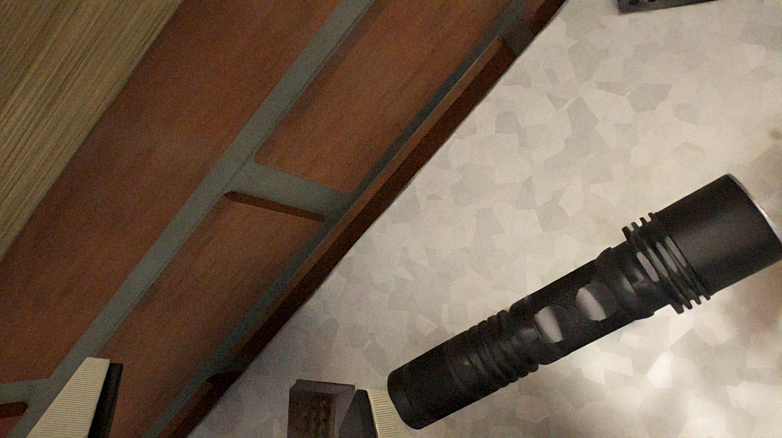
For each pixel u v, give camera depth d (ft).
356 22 0.687
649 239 0.654
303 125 0.736
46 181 0.430
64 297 0.675
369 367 0.891
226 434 0.990
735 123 0.720
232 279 0.880
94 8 0.366
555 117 0.816
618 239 0.761
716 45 0.740
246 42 0.591
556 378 0.772
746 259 0.613
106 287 0.710
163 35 0.526
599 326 0.681
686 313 0.717
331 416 0.867
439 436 0.831
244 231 0.815
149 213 0.669
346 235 1.016
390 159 0.955
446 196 0.872
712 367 0.698
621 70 0.786
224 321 0.952
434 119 0.945
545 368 0.780
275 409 0.955
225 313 0.937
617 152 0.775
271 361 0.970
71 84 0.391
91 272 0.675
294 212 0.869
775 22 0.715
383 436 0.316
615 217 0.766
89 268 0.669
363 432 0.319
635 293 0.654
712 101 0.734
